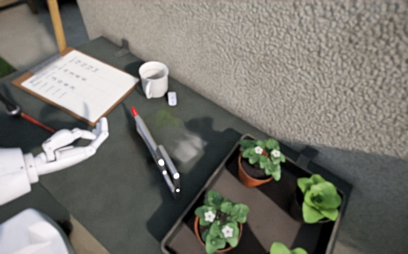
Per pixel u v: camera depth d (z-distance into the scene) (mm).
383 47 391
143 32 746
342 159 589
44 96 681
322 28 429
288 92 560
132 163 587
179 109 714
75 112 658
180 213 525
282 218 539
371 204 626
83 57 804
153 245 480
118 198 531
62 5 2687
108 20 821
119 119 667
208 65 665
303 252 418
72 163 446
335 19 407
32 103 668
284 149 664
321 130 572
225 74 647
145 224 503
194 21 595
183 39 659
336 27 414
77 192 529
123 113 681
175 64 751
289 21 456
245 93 647
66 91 702
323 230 528
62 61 781
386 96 436
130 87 740
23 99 674
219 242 381
